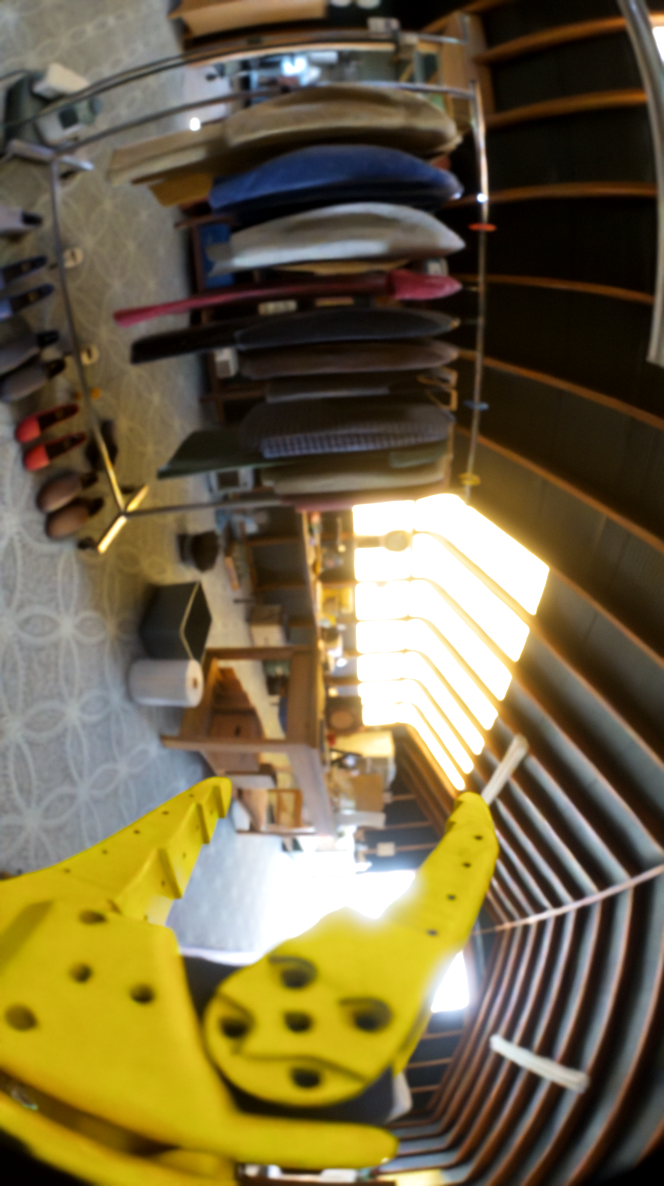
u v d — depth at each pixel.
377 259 1.130
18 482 1.053
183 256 2.286
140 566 1.948
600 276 1.612
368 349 1.042
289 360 1.043
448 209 2.285
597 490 2.219
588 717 2.712
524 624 3.060
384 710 6.039
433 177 0.717
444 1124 1.395
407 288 0.887
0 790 0.807
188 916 1.753
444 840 0.073
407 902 0.055
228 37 1.213
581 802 2.836
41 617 1.159
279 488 1.296
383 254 0.893
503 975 3.655
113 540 1.689
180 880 0.069
